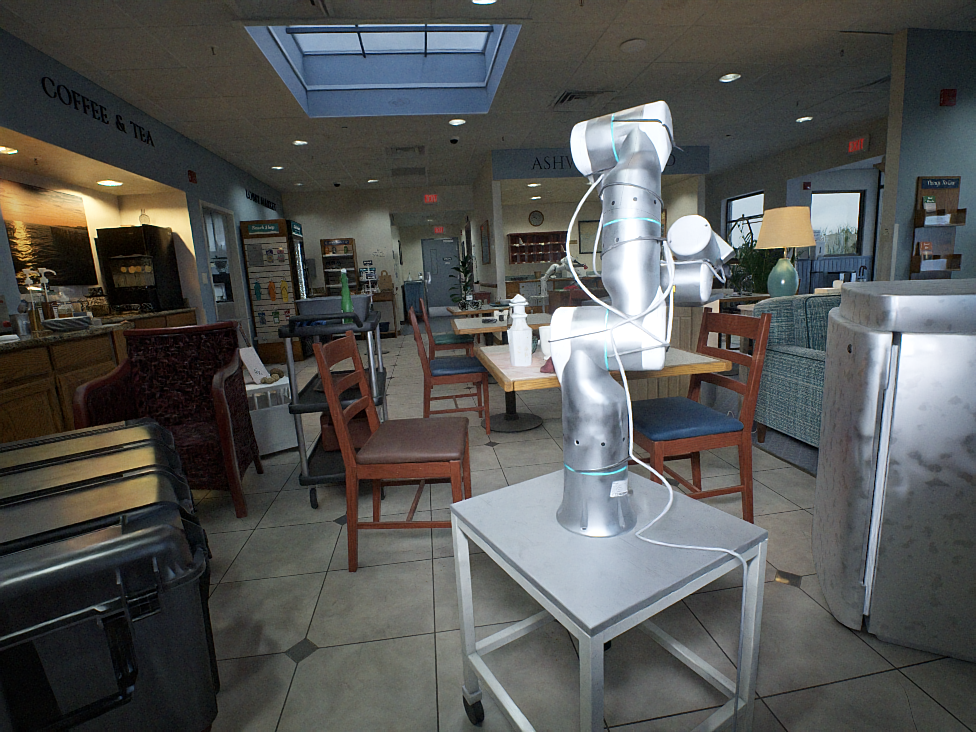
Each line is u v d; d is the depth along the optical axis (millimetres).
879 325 1174
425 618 1519
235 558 1914
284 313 6694
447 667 1319
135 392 2469
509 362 1742
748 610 902
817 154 6840
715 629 1394
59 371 2310
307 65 4655
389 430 1898
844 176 7583
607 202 869
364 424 2631
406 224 12157
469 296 4825
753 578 884
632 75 4180
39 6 2578
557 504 1024
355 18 2994
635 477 1132
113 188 4572
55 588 836
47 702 868
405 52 4728
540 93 4504
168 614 957
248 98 4167
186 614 979
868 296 1223
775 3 3061
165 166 4612
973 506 1118
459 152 6528
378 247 8952
